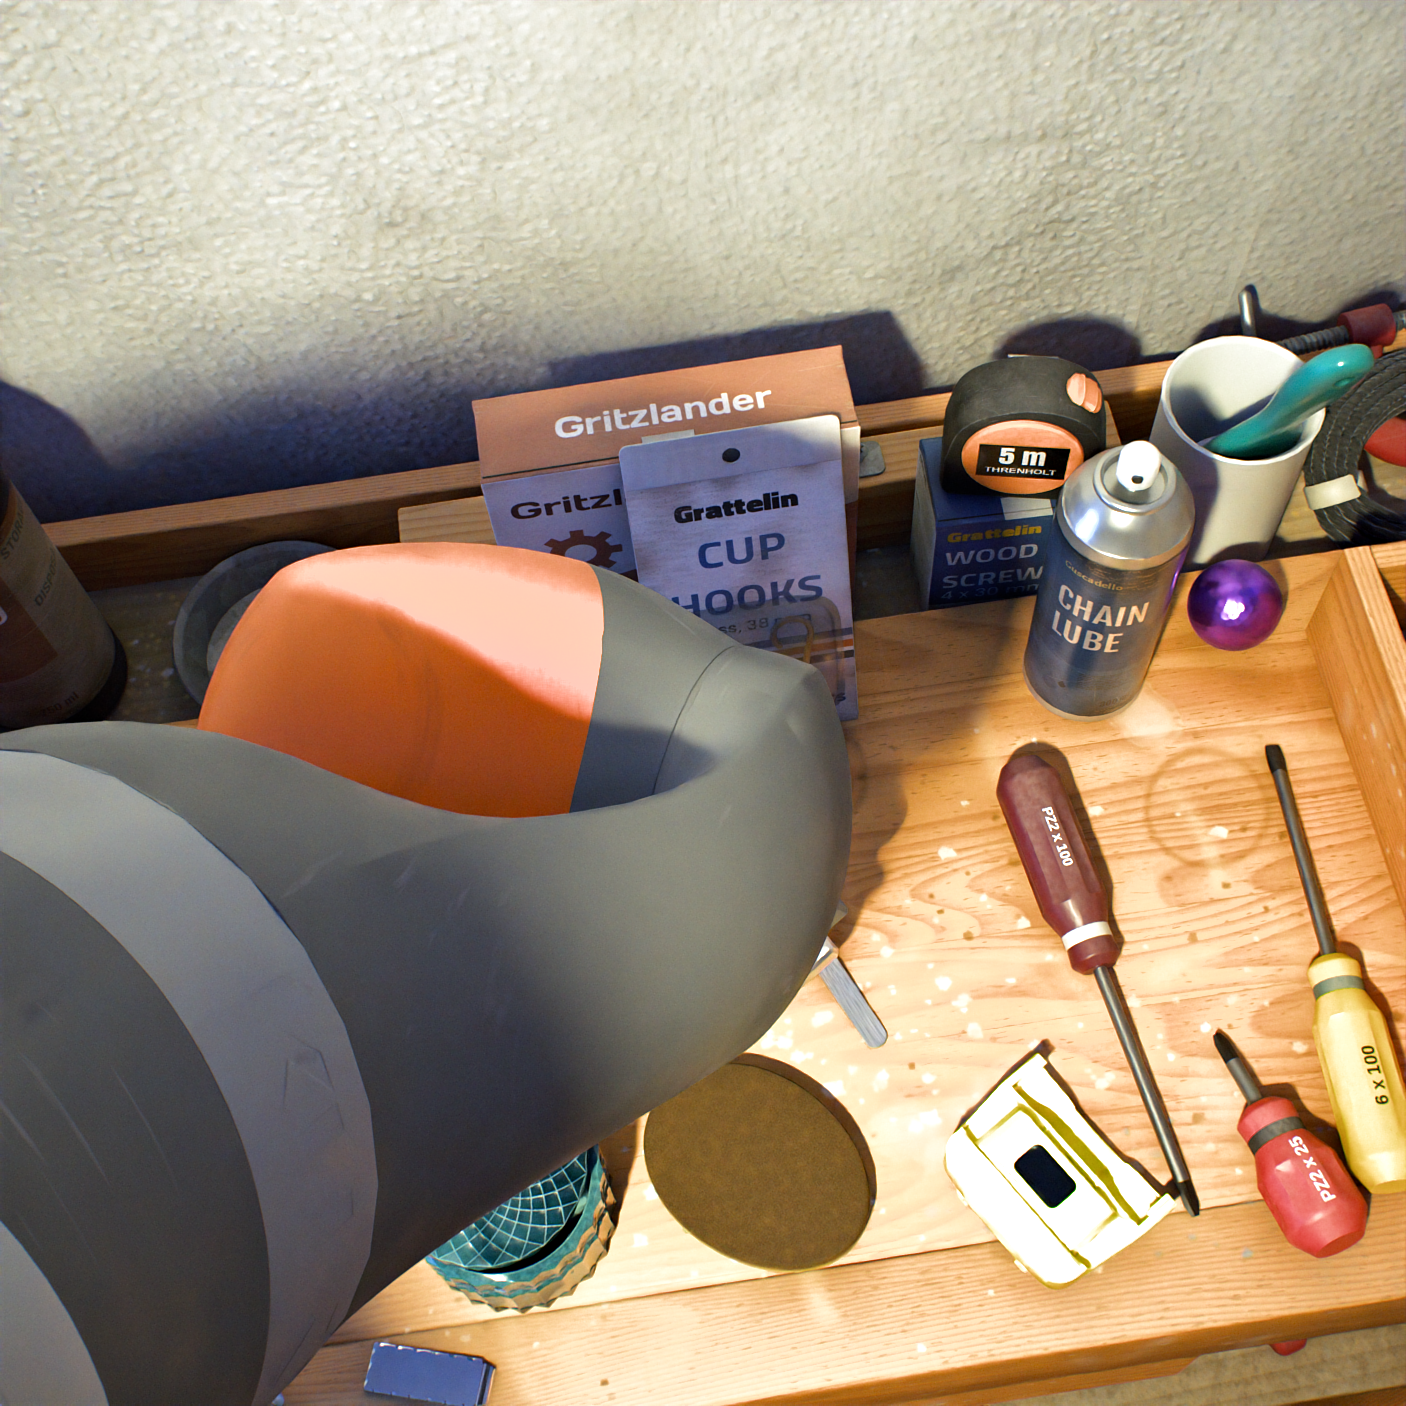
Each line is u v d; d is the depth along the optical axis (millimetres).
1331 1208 706
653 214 842
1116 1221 724
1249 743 839
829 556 794
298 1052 303
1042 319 953
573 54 754
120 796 314
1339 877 807
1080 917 779
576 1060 371
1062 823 794
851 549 840
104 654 905
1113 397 942
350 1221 314
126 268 831
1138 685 839
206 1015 289
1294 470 857
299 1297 302
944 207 865
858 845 825
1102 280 934
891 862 821
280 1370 308
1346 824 818
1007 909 807
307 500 932
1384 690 780
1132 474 710
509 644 443
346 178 801
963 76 796
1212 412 916
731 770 421
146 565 952
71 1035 265
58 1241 240
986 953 798
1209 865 812
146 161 777
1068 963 794
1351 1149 729
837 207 856
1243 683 854
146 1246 258
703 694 452
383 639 438
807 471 765
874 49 777
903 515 928
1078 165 854
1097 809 827
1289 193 890
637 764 441
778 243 871
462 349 912
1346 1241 713
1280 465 841
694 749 440
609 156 807
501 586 454
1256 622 831
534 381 941
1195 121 840
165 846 307
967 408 796
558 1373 725
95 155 769
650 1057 393
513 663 441
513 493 762
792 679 461
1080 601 764
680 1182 744
